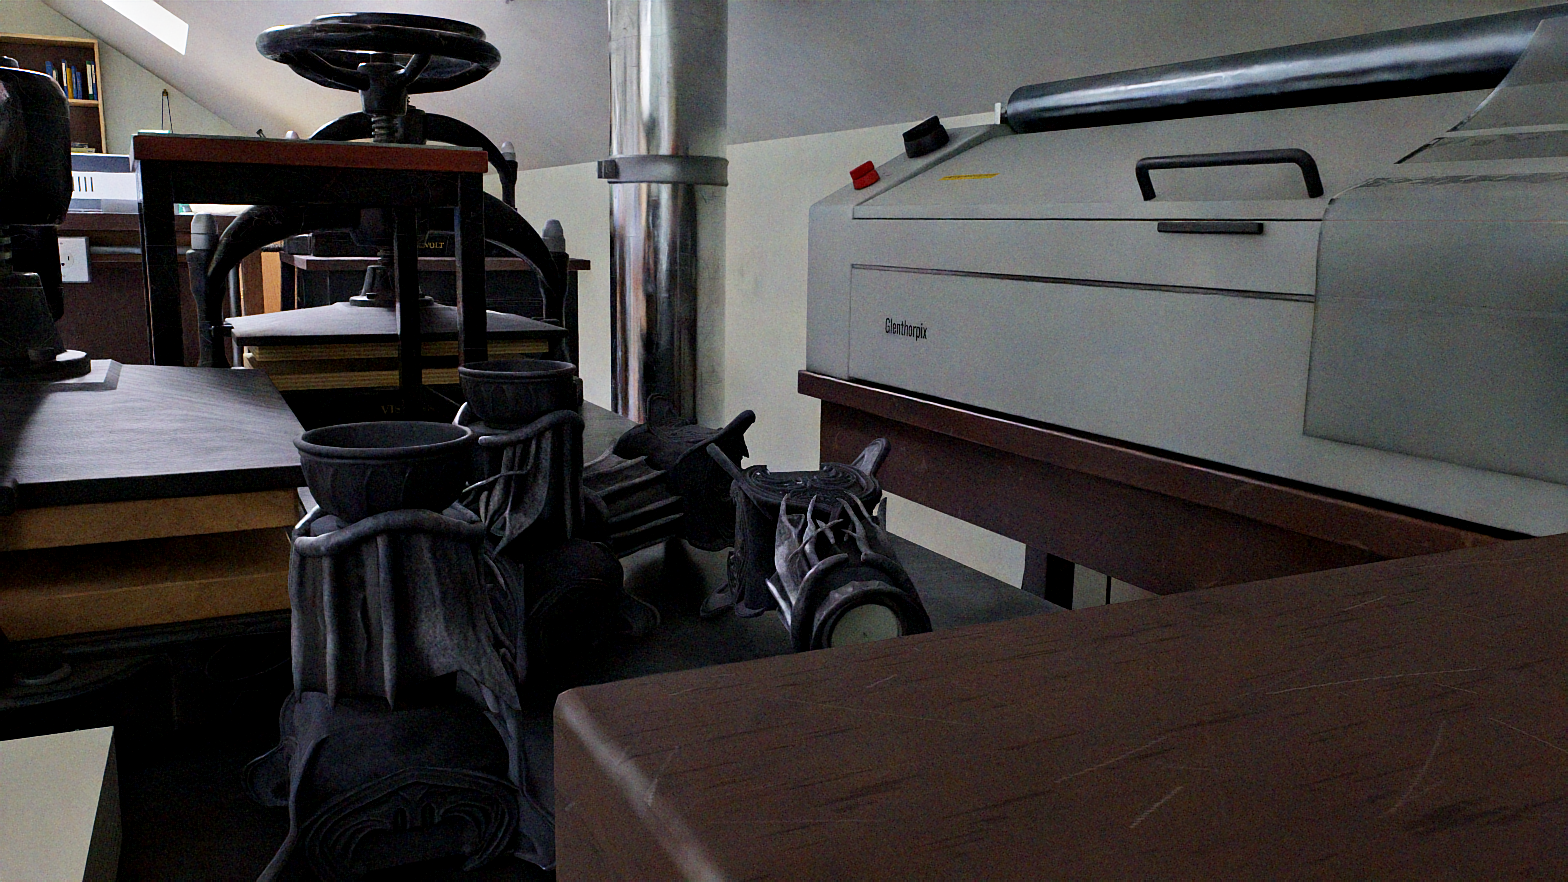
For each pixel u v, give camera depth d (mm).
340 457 419
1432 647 168
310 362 1487
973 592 806
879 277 1335
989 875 107
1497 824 118
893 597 610
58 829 385
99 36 8189
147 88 8535
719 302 1982
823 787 123
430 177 1064
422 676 438
